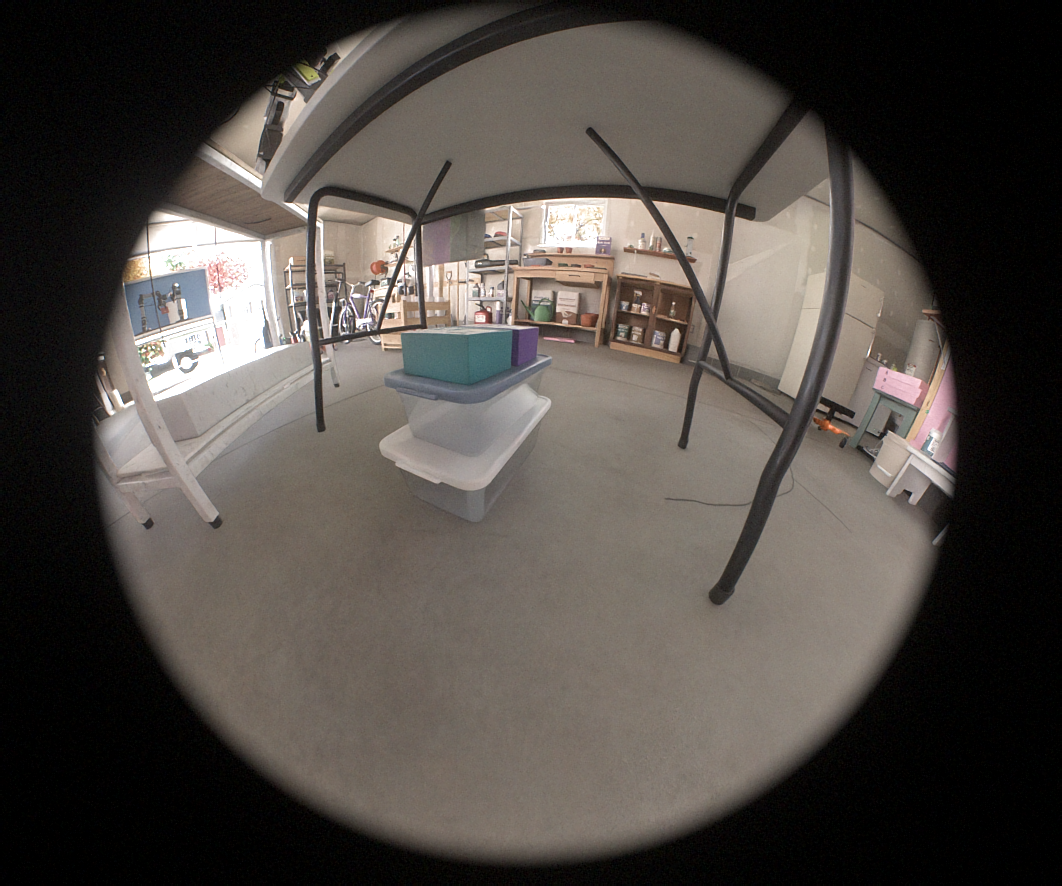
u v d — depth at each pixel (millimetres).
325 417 651
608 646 203
